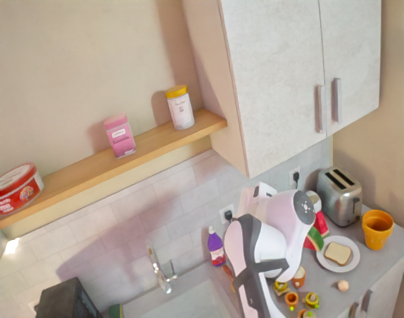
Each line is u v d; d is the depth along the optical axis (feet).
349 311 3.374
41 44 2.633
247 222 1.638
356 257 3.489
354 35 2.927
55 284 3.493
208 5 2.440
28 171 2.551
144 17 2.982
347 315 3.392
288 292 3.457
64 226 3.310
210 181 3.989
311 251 3.924
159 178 3.649
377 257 3.421
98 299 3.850
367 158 4.145
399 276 3.839
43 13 2.548
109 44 2.924
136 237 3.783
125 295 4.021
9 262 3.136
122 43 2.978
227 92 2.723
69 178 2.763
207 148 3.836
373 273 3.243
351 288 3.182
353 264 3.412
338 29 2.801
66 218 3.291
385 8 3.028
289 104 2.825
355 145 4.330
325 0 2.617
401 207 3.721
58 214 3.262
